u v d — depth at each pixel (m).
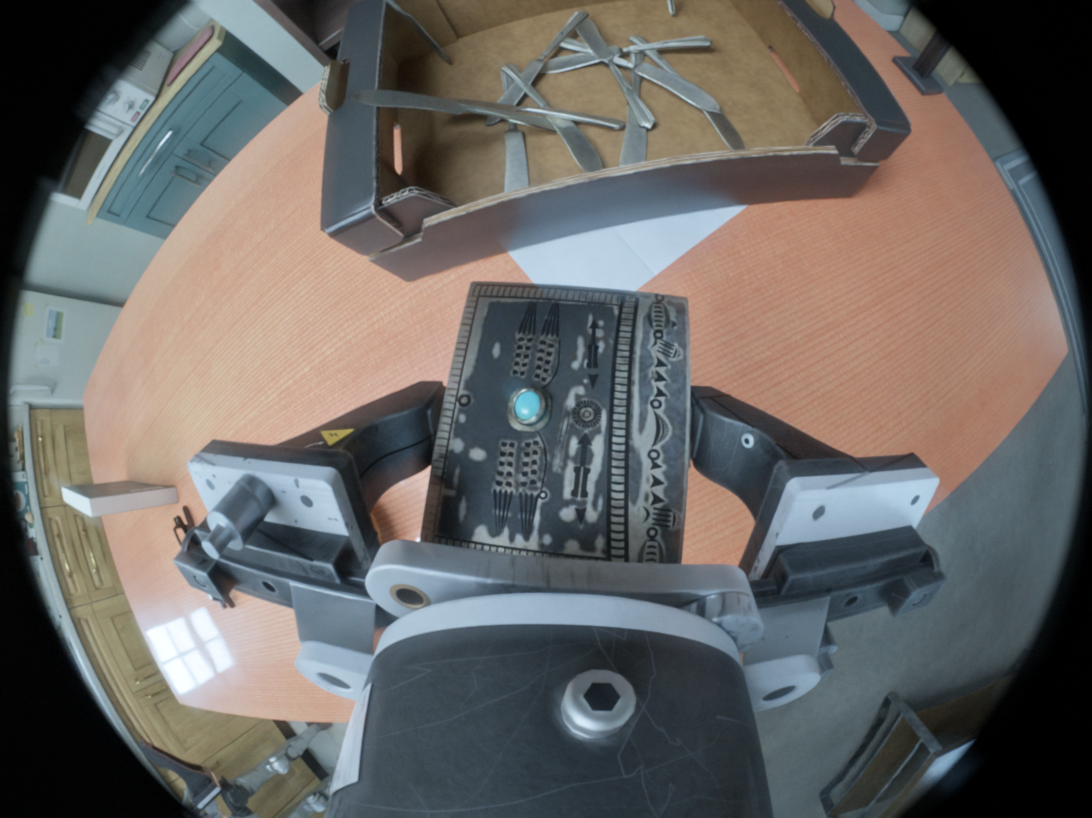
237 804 0.579
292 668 0.360
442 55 0.308
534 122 0.282
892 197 0.251
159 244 1.255
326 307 0.347
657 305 0.134
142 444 0.427
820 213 0.267
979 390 0.232
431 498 0.119
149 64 0.408
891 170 0.249
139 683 0.698
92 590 0.709
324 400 0.345
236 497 0.060
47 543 0.559
